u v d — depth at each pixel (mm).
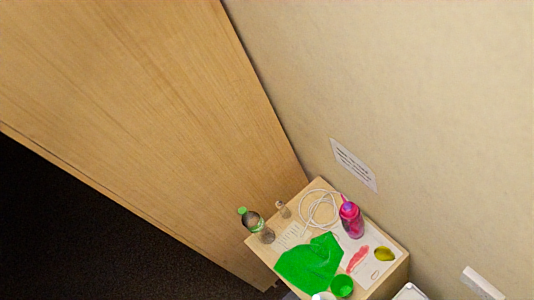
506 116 530
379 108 780
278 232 1451
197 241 1439
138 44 848
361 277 1379
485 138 601
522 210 677
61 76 778
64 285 2275
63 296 2250
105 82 847
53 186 2535
